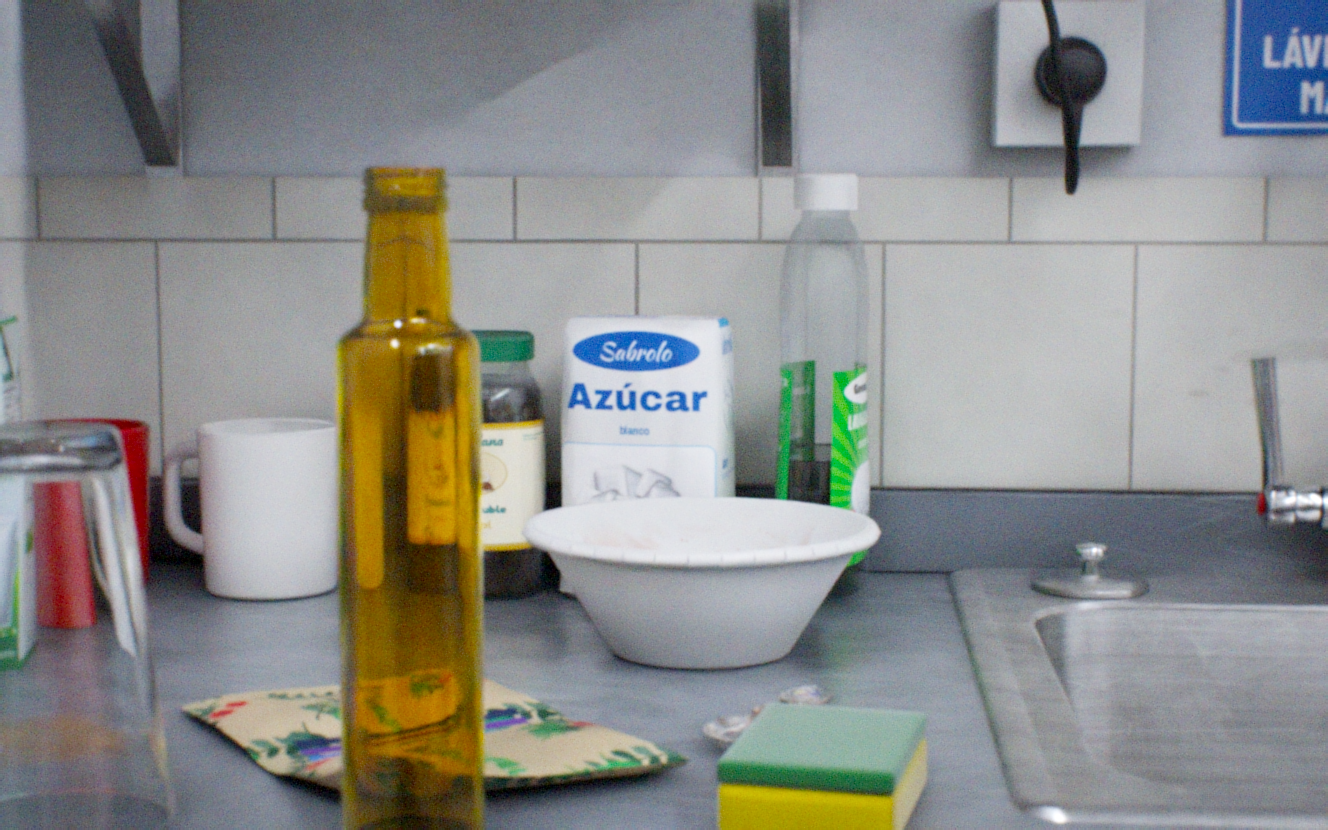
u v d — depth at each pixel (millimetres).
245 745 847
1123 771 1155
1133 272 1232
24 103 1283
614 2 1246
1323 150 1221
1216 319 1231
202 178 1272
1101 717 1153
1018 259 1237
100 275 1285
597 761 793
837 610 1143
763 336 1255
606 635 1018
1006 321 1242
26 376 1296
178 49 1267
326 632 1084
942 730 889
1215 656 1147
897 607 1151
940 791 798
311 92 1267
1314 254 1222
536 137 1259
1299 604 1148
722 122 1249
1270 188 1220
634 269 1257
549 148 1259
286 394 1283
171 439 1293
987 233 1236
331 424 1207
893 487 1259
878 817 718
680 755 809
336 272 1272
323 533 1179
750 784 732
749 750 746
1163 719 1151
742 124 1248
